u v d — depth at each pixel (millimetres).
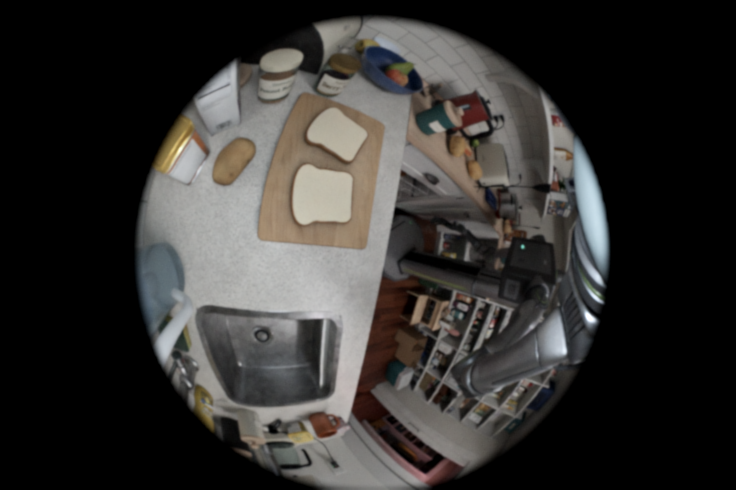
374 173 316
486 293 749
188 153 75
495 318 1269
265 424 235
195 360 136
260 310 247
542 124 193
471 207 883
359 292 374
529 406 466
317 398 354
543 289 347
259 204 221
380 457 334
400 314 1900
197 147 88
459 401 1252
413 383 2061
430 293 2032
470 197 719
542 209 808
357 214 312
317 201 250
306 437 273
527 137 395
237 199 195
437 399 1519
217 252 187
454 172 543
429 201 1027
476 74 223
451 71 270
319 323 445
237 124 145
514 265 518
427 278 1127
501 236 1289
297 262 281
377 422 2325
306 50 99
